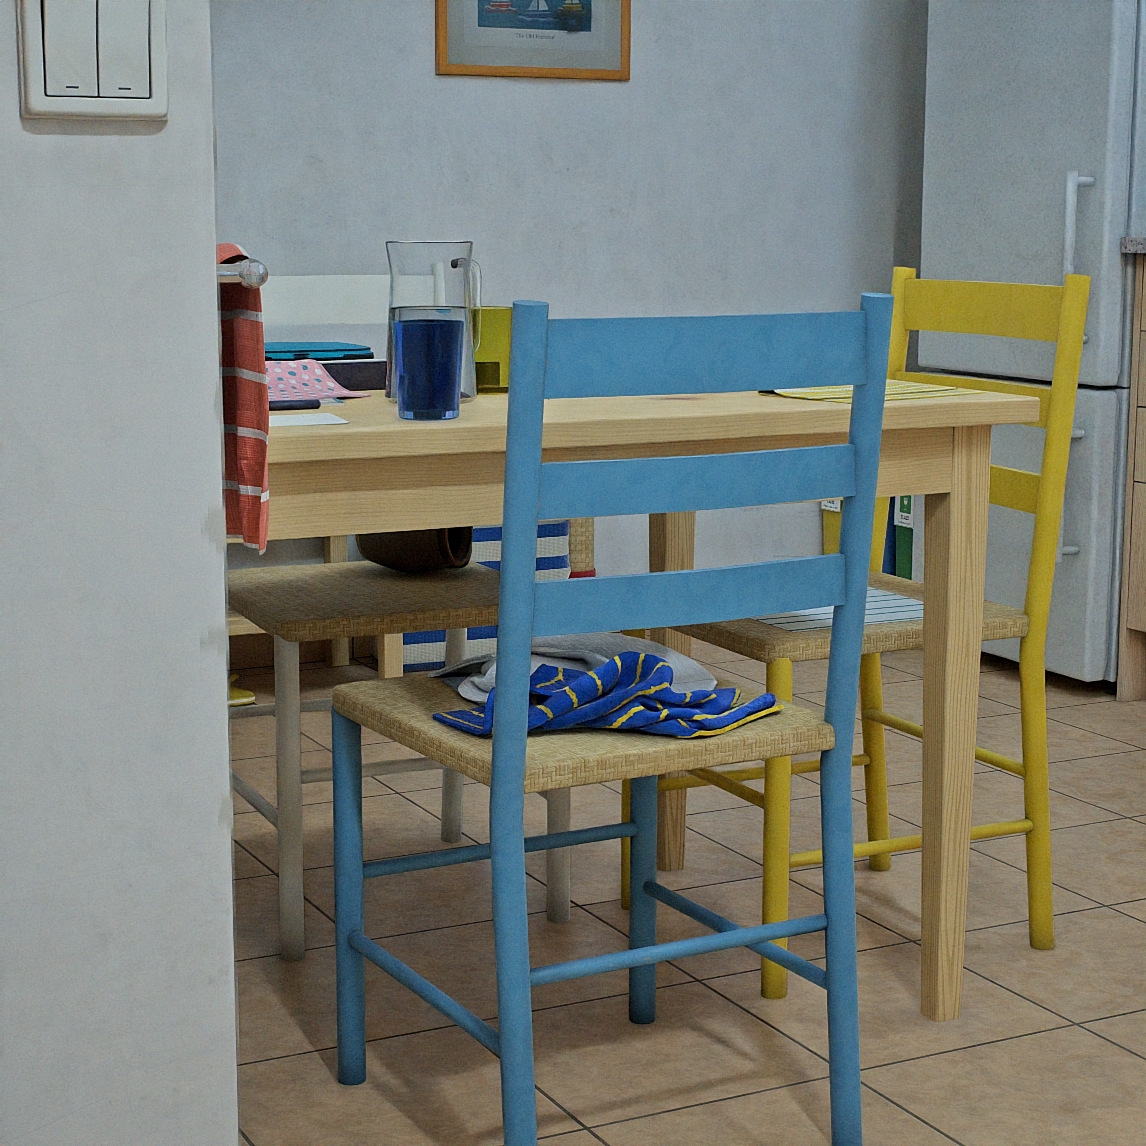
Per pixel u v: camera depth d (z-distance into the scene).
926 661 2.535
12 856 1.225
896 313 3.037
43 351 1.190
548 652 2.329
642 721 2.106
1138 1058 2.473
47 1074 1.254
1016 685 4.410
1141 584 4.184
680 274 4.896
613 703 2.120
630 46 4.733
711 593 2.035
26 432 1.193
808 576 2.102
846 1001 2.201
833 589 2.123
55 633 1.217
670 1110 2.328
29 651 1.212
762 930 2.165
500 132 4.643
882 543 3.080
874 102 5.062
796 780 3.673
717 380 1.974
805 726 2.158
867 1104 2.344
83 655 1.226
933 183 4.567
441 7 4.518
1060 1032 2.551
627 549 4.940
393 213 4.559
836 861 2.188
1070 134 4.169
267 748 3.886
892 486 2.425
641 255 4.843
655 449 2.279
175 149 1.207
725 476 2.010
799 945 2.850
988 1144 2.245
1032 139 4.270
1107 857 3.240
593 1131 2.275
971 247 4.468
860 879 3.131
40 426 1.196
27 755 1.220
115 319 1.206
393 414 2.241
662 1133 2.270
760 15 4.889
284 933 2.782
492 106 4.625
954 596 2.488
